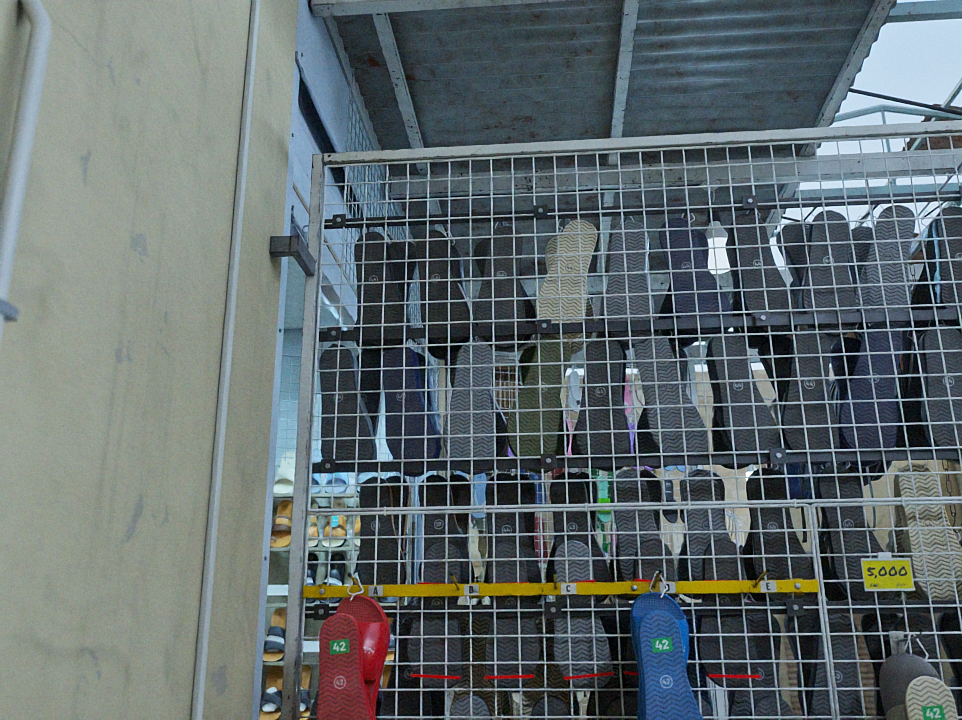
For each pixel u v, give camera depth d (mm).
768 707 1715
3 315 911
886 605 1744
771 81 2887
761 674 1827
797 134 2049
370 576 1946
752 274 1990
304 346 1997
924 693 1551
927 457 1823
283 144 2058
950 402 1846
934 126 2025
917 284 2078
